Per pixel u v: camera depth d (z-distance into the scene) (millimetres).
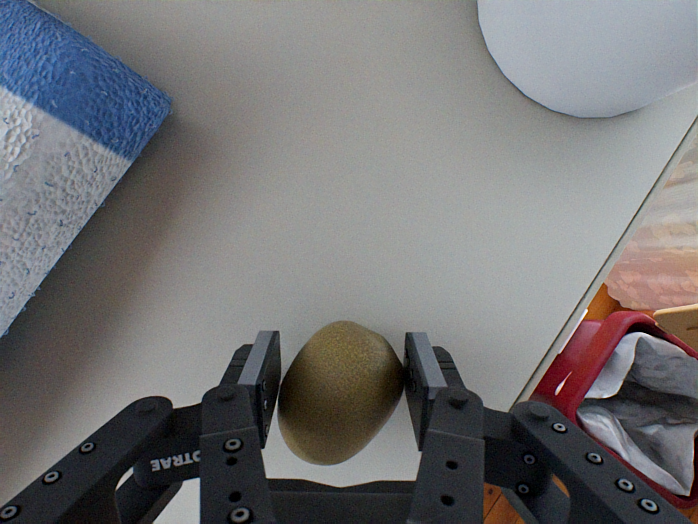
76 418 172
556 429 100
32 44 137
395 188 183
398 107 185
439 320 183
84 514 83
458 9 188
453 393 112
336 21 184
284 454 177
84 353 173
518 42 165
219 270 178
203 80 180
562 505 103
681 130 192
